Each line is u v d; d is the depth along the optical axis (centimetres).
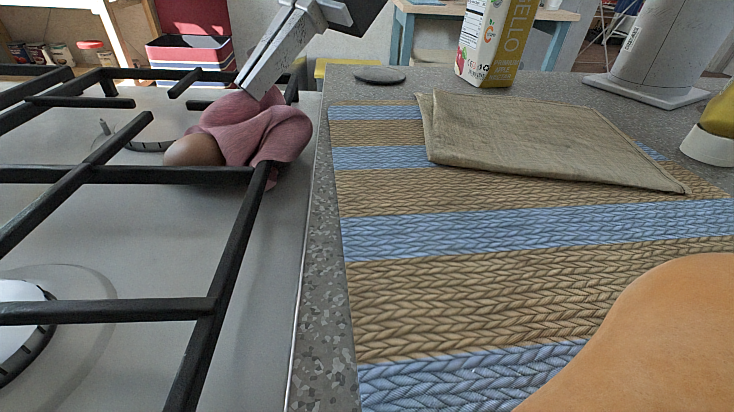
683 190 23.0
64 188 20.6
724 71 427.3
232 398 15.0
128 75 40.7
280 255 22.1
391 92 37.9
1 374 14.2
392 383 12.0
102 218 24.0
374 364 12.5
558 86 43.3
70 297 17.9
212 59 148.7
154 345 16.8
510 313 14.6
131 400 14.7
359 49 184.0
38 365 15.0
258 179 22.9
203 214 25.0
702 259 9.8
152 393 15.0
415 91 38.6
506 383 12.2
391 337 13.4
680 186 23.2
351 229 18.4
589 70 406.5
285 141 27.8
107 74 40.4
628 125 33.8
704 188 24.1
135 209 25.0
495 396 11.8
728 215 21.5
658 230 19.9
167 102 41.5
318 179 22.8
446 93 36.0
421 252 17.3
